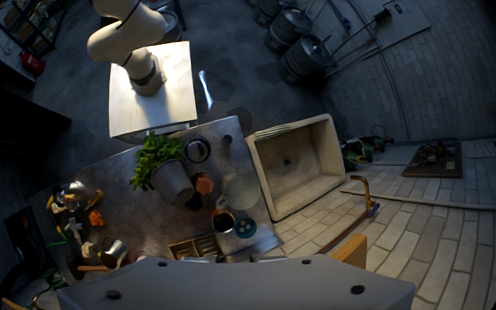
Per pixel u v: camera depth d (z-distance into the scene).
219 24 1.562
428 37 0.458
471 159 0.286
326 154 1.055
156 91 0.636
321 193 0.894
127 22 0.243
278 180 1.052
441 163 0.470
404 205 0.453
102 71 1.156
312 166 1.141
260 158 1.020
